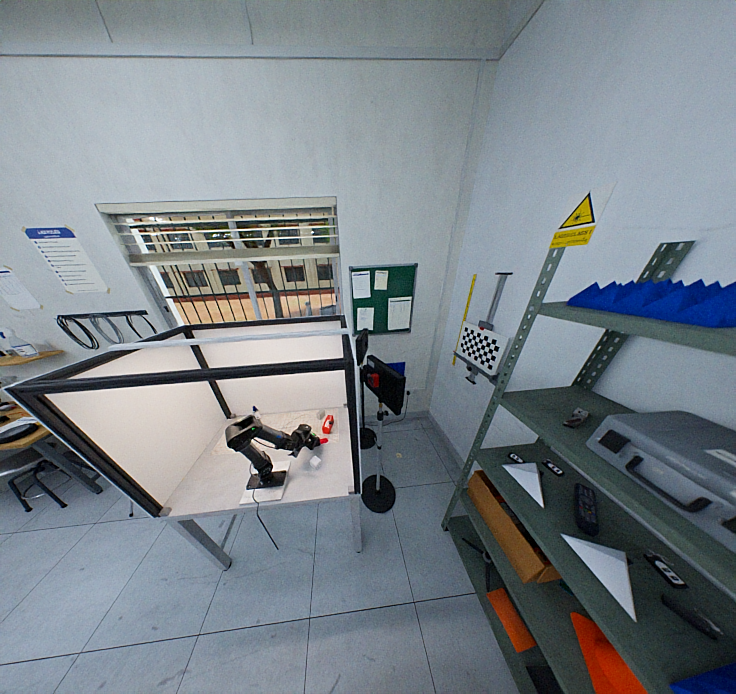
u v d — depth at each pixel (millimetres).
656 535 625
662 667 419
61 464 1437
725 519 331
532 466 714
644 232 600
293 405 1386
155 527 1398
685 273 535
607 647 605
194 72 971
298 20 924
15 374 1638
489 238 1196
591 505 682
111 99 989
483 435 840
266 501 847
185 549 1276
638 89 589
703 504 346
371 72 1020
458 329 1585
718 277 489
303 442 965
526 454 897
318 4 908
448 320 1720
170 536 1345
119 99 991
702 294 367
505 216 1074
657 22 547
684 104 516
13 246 1235
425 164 1216
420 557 1187
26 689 858
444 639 923
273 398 1340
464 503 1036
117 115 1016
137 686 852
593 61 681
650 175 580
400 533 1299
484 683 822
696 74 497
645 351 617
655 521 379
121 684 858
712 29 472
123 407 735
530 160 918
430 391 2135
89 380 497
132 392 770
